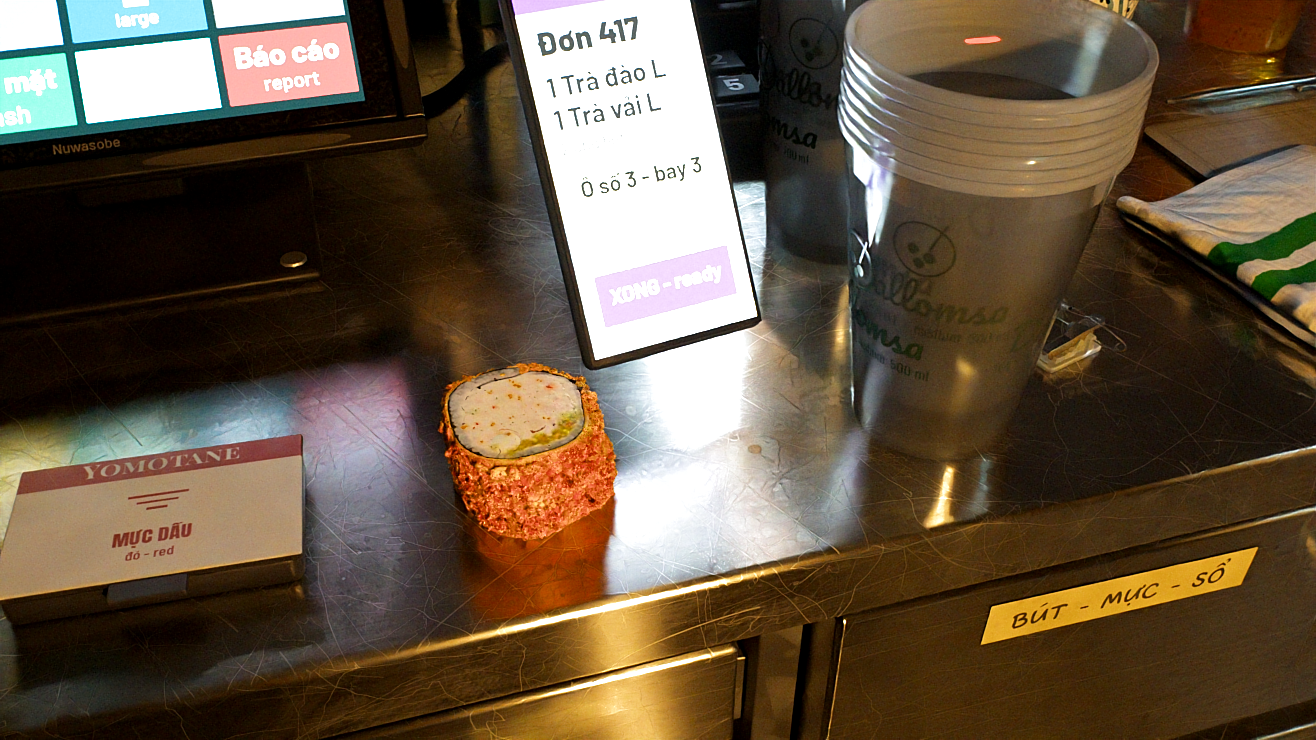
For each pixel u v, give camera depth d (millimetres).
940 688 491
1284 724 611
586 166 442
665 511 431
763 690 493
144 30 493
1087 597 481
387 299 532
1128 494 443
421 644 385
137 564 390
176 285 529
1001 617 472
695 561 412
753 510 431
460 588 402
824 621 460
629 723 458
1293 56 736
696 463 451
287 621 391
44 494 415
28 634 386
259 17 503
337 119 508
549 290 538
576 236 442
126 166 486
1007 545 440
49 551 395
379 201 597
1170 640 520
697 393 482
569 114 438
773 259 558
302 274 538
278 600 398
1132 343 510
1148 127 655
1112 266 555
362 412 472
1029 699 516
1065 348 497
